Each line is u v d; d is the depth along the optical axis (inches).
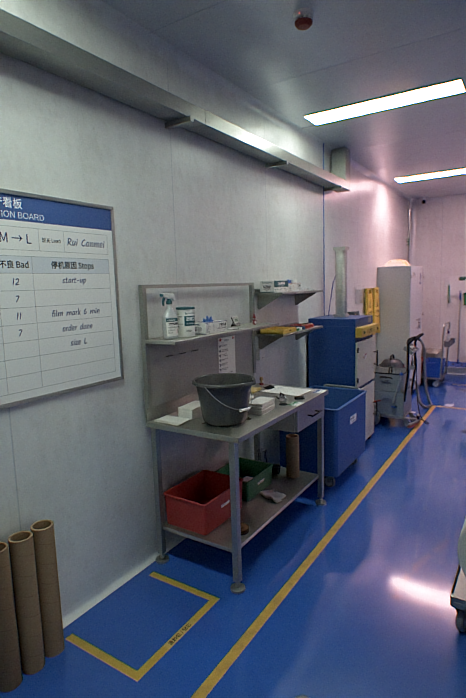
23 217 78.23
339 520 124.78
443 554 107.88
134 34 97.20
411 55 111.91
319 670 76.51
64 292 85.75
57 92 82.96
